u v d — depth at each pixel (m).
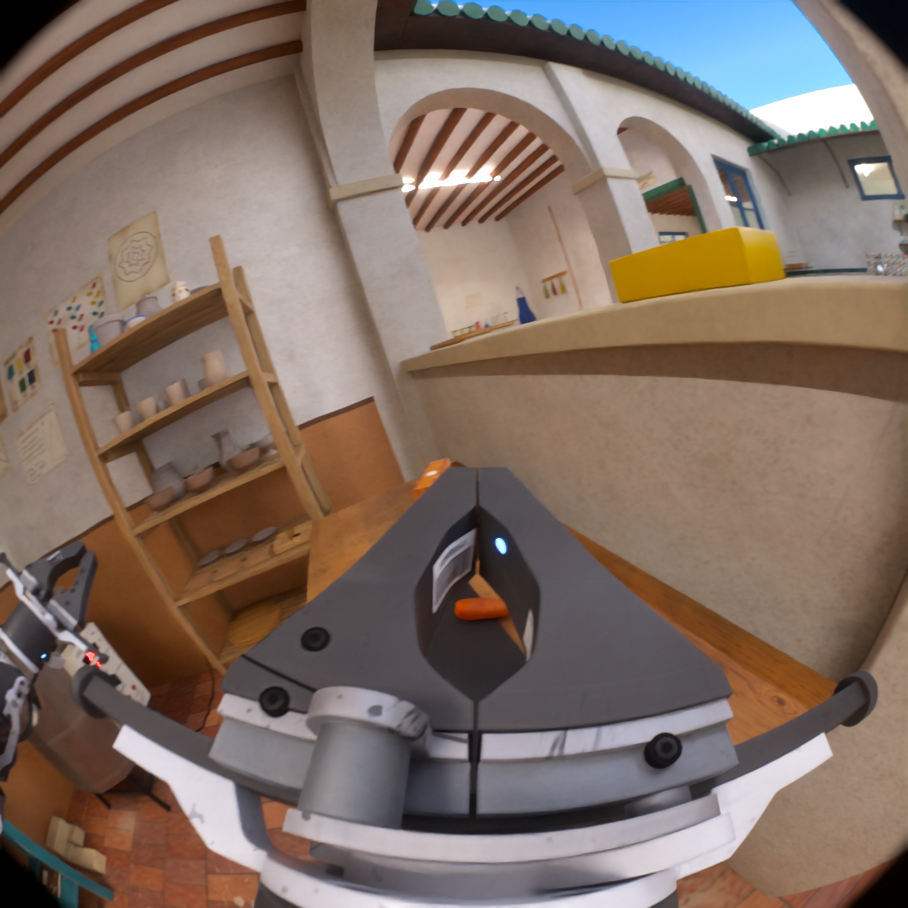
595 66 1.441
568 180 3.487
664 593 0.364
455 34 1.075
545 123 1.592
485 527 0.093
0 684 0.078
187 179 1.024
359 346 1.496
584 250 3.918
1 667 0.090
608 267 2.028
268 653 0.052
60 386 0.992
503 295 5.235
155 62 0.448
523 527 0.083
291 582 1.587
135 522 1.260
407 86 1.235
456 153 2.578
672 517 0.442
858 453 0.173
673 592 0.359
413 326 1.480
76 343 0.992
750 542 0.321
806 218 2.529
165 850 0.432
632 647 0.051
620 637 0.053
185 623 1.067
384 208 1.321
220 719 1.150
